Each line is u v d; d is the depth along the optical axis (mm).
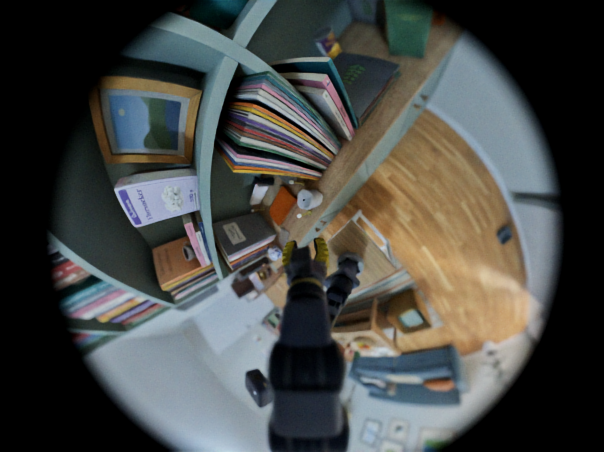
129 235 129
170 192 124
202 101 82
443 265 573
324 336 59
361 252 570
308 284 105
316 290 100
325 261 149
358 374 1159
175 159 135
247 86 79
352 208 959
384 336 716
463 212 403
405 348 918
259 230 572
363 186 843
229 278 1356
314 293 96
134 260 129
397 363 824
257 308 2566
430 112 315
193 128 115
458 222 445
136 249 153
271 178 496
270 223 631
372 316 842
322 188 395
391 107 173
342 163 326
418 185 587
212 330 1600
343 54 115
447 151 362
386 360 1005
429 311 681
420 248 689
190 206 177
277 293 2431
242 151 147
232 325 1935
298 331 64
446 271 558
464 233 421
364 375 1099
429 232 618
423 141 448
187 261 298
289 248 194
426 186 551
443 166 421
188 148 138
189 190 155
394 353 588
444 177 442
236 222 522
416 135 460
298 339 58
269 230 610
